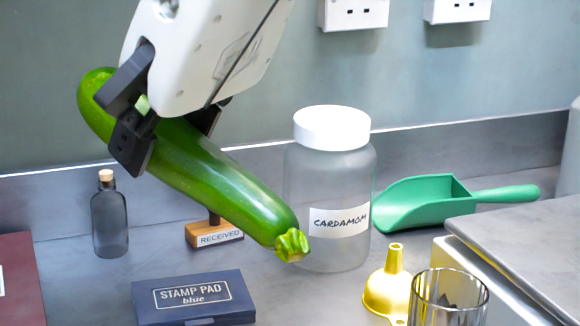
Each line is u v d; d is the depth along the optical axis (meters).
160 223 0.951
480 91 1.085
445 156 1.068
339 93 1.005
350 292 0.821
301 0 0.937
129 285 0.823
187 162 0.523
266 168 0.974
